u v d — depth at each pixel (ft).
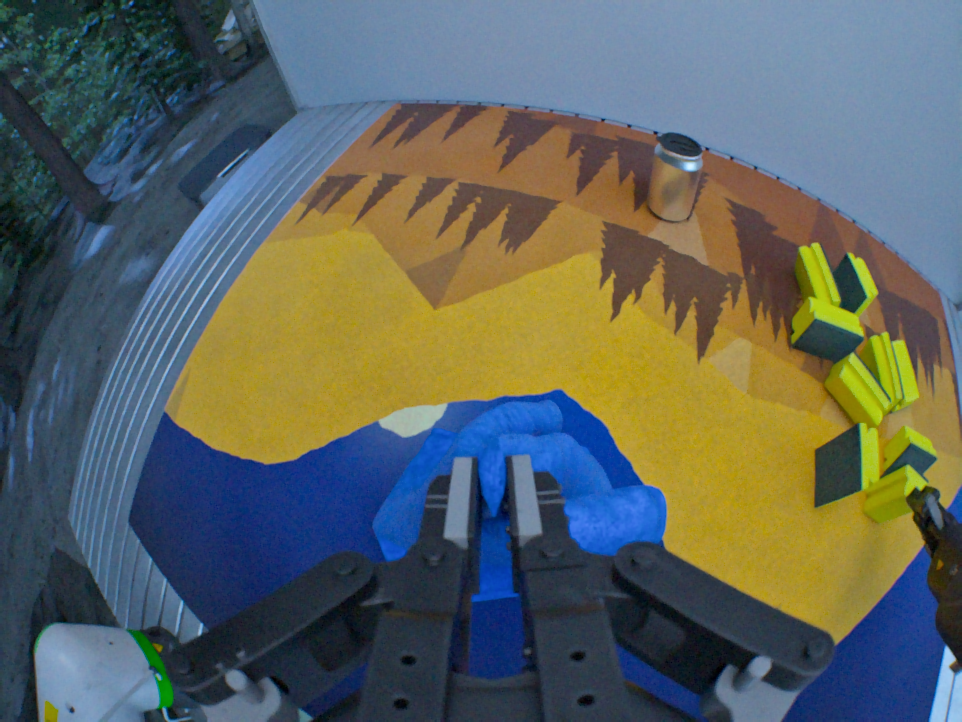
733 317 1.437
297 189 2.226
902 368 1.039
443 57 2.109
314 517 1.312
